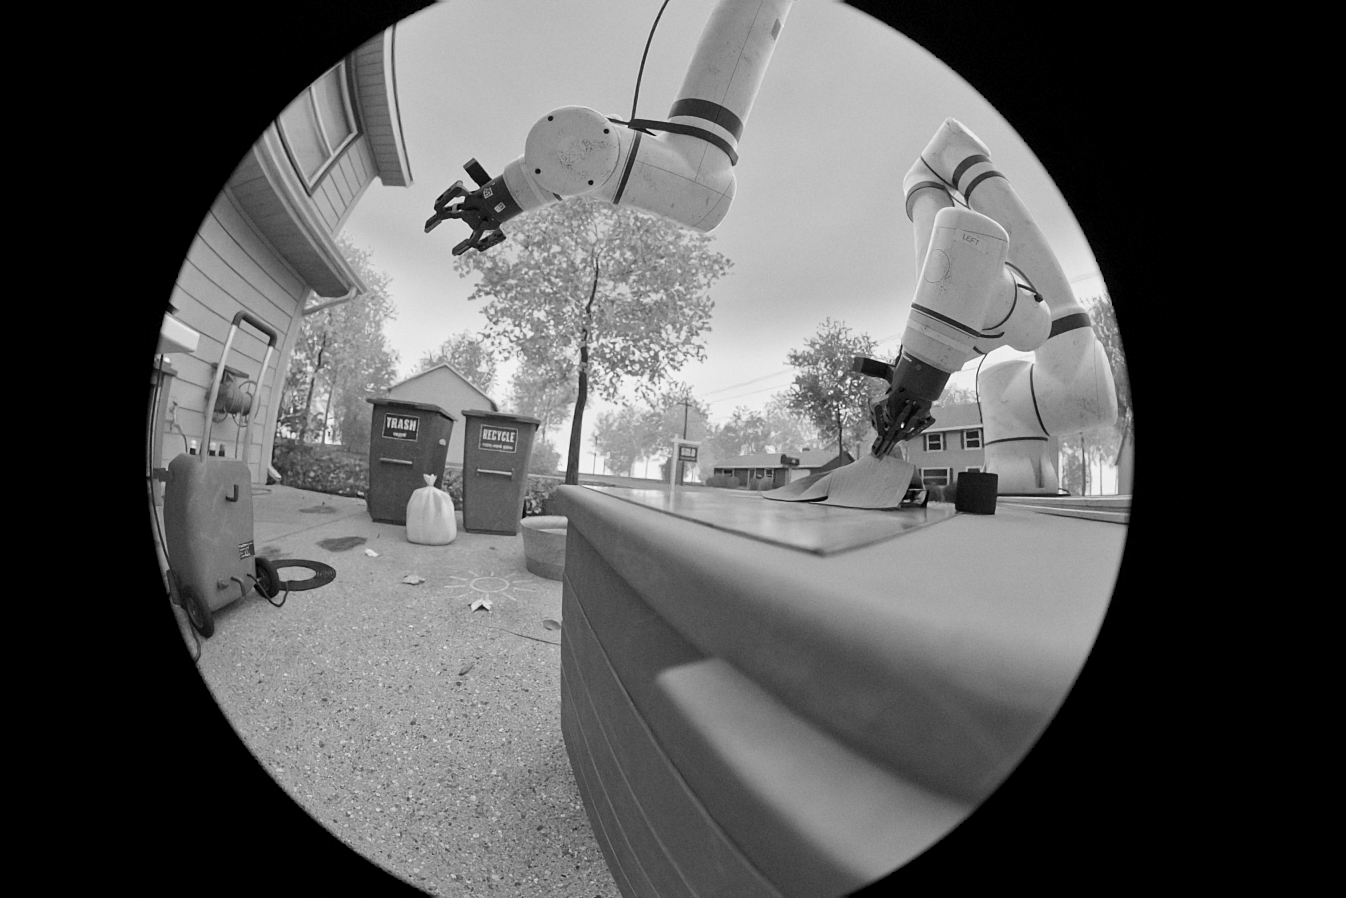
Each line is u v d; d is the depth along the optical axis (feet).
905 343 0.901
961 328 0.658
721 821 0.221
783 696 0.173
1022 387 0.913
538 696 1.753
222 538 0.941
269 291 4.107
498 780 0.920
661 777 0.360
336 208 5.551
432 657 1.870
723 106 0.629
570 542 1.370
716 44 0.448
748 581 0.251
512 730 1.346
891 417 1.085
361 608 2.161
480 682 1.752
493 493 6.673
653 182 0.824
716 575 0.290
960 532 0.379
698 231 1.072
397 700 1.245
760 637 0.212
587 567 1.021
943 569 0.195
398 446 5.713
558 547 4.344
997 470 1.106
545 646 2.494
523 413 115.182
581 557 1.124
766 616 0.214
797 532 0.414
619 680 0.619
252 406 1.374
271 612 1.305
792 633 0.185
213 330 2.324
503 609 3.110
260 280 3.557
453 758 0.971
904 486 0.875
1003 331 0.620
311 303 33.702
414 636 2.072
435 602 2.851
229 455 3.647
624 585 0.675
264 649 0.885
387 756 0.774
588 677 0.848
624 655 0.623
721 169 0.821
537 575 4.468
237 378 3.691
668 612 0.358
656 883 0.234
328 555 3.019
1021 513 0.601
